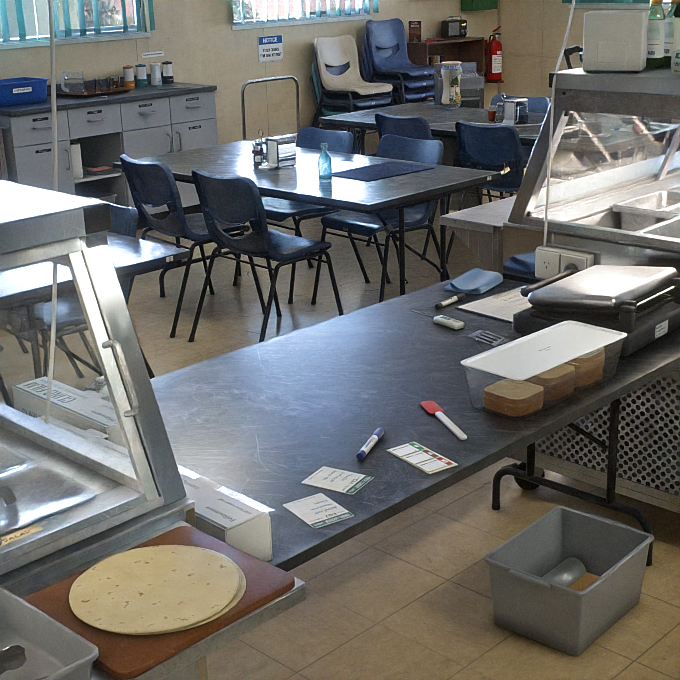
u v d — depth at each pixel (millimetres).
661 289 2979
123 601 1516
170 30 8188
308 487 2189
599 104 3209
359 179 5212
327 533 2011
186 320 5752
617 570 2955
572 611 2855
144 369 1784
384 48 9535
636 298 2888
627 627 3022
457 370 2782
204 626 1468
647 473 3562
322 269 6620
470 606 3143
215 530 1855
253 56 8786
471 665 2882
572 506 3692
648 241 3211
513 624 3007
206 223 5296
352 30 9493
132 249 4074
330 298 6048
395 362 2851
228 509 1903
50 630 1424
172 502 1777
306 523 2049
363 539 3525
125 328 1774
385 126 6855
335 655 2941
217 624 1474
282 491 2176
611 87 3168
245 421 2514
